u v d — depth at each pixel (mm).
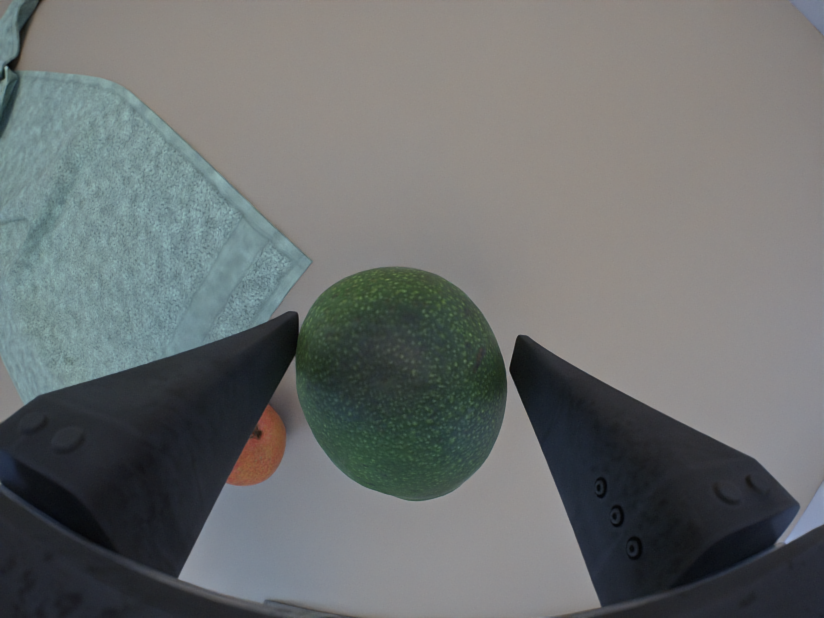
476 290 243
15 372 266
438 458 82
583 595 339
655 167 217
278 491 290
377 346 76
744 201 219
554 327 249
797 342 252
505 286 242
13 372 266
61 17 165
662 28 184
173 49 194
